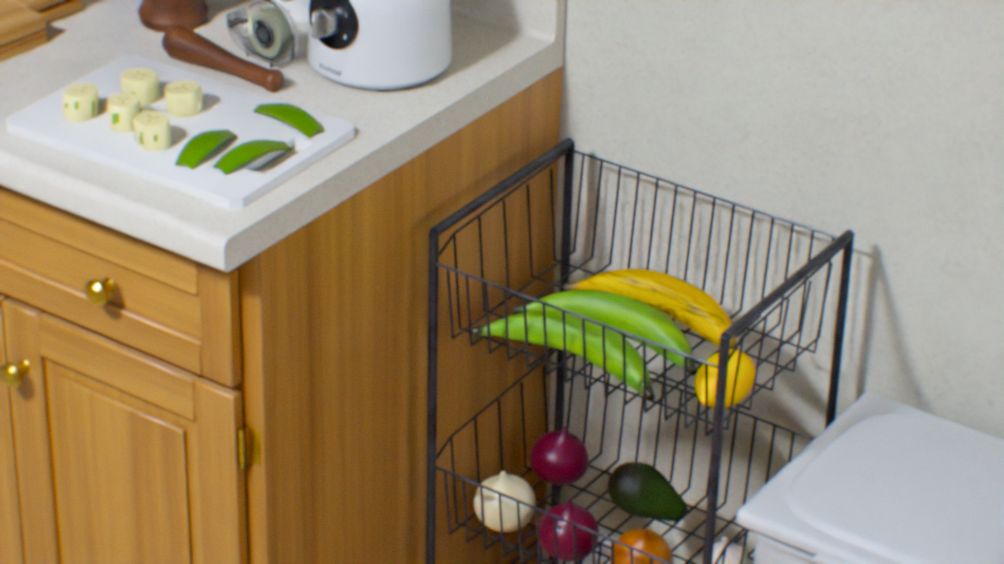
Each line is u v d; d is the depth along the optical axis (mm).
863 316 2986
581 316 2797
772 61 2912
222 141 2756
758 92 2941
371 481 3013
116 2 3125
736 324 2703
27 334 2925
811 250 2930
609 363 2854
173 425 2851
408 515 3113
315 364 2832
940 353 2944
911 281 2926
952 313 2912
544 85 3067
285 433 2824
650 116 3046
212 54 2945
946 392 2962
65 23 3068
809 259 2935
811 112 2910
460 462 3182
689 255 3100
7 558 3134
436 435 3013
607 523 3369
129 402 2883
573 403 3315
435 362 2957
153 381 2829
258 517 2853
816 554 2697
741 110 2965
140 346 2817
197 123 2818
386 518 3070
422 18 2891
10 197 2841
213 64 2947
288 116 2806
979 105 2778
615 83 3057
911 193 2876
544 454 3148
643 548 2966
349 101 2902
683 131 3027
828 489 2765
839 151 2910
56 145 2780
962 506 2736
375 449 2998
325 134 2802
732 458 3195
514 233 3117
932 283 2911
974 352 2916
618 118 3076
